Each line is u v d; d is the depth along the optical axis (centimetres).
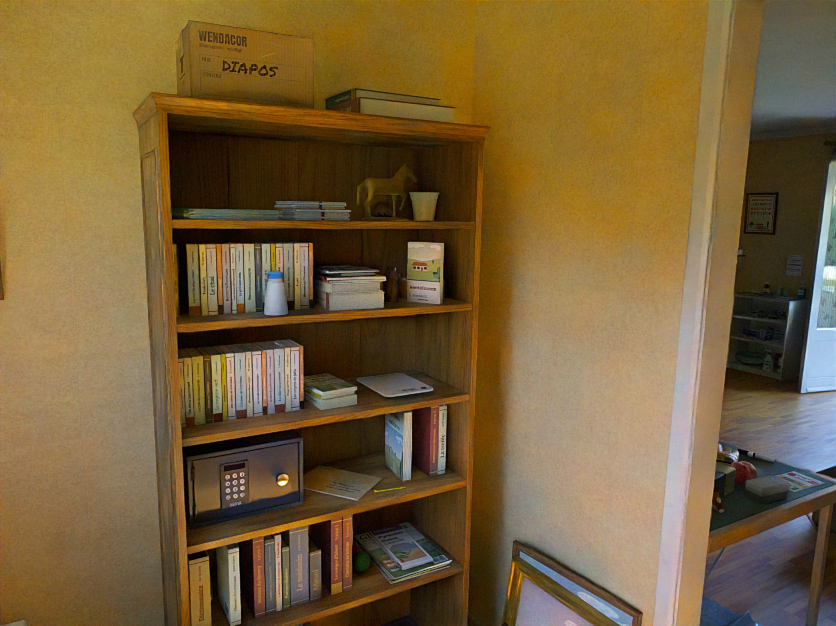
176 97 136.0
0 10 148.7
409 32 202.1
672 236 151.4
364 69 196.4
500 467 218.2
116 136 164.9
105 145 163.9
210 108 140.6
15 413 162.9
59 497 171.2
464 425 194.1
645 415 162.1
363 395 187.4
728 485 208.6
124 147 166.2
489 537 226.8
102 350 171.0
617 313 167.9
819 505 210.1
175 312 143.8
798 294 632.0
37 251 159.9
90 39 158.7
